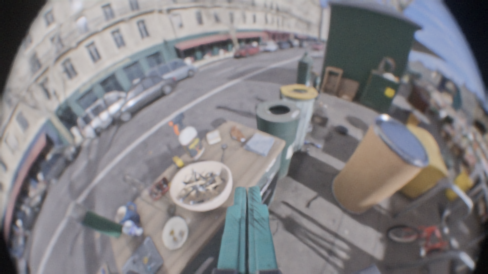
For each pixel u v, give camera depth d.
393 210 0.954
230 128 0.833
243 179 0.554
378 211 1.017
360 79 2.360
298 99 1.105
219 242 0.556
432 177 0.580
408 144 0.502
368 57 1.857
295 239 1.079
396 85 1.548
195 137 0.625
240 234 0.066
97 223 0.320
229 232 0.067
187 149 0.613
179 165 0.632
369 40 1.569
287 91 1.198
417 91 1.466
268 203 1.156
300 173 1.550
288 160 1.251
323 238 1.025
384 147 0.589
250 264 0.050
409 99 1.825
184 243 0.404
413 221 0.763
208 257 0.530
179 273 0.350
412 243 0.633
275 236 1.132
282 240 1.096
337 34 2.003
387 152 0.573
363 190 0.857
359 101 2.692
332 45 2.287
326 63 2.734
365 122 2.057
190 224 0.451
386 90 1.806
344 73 2.575
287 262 0.961
